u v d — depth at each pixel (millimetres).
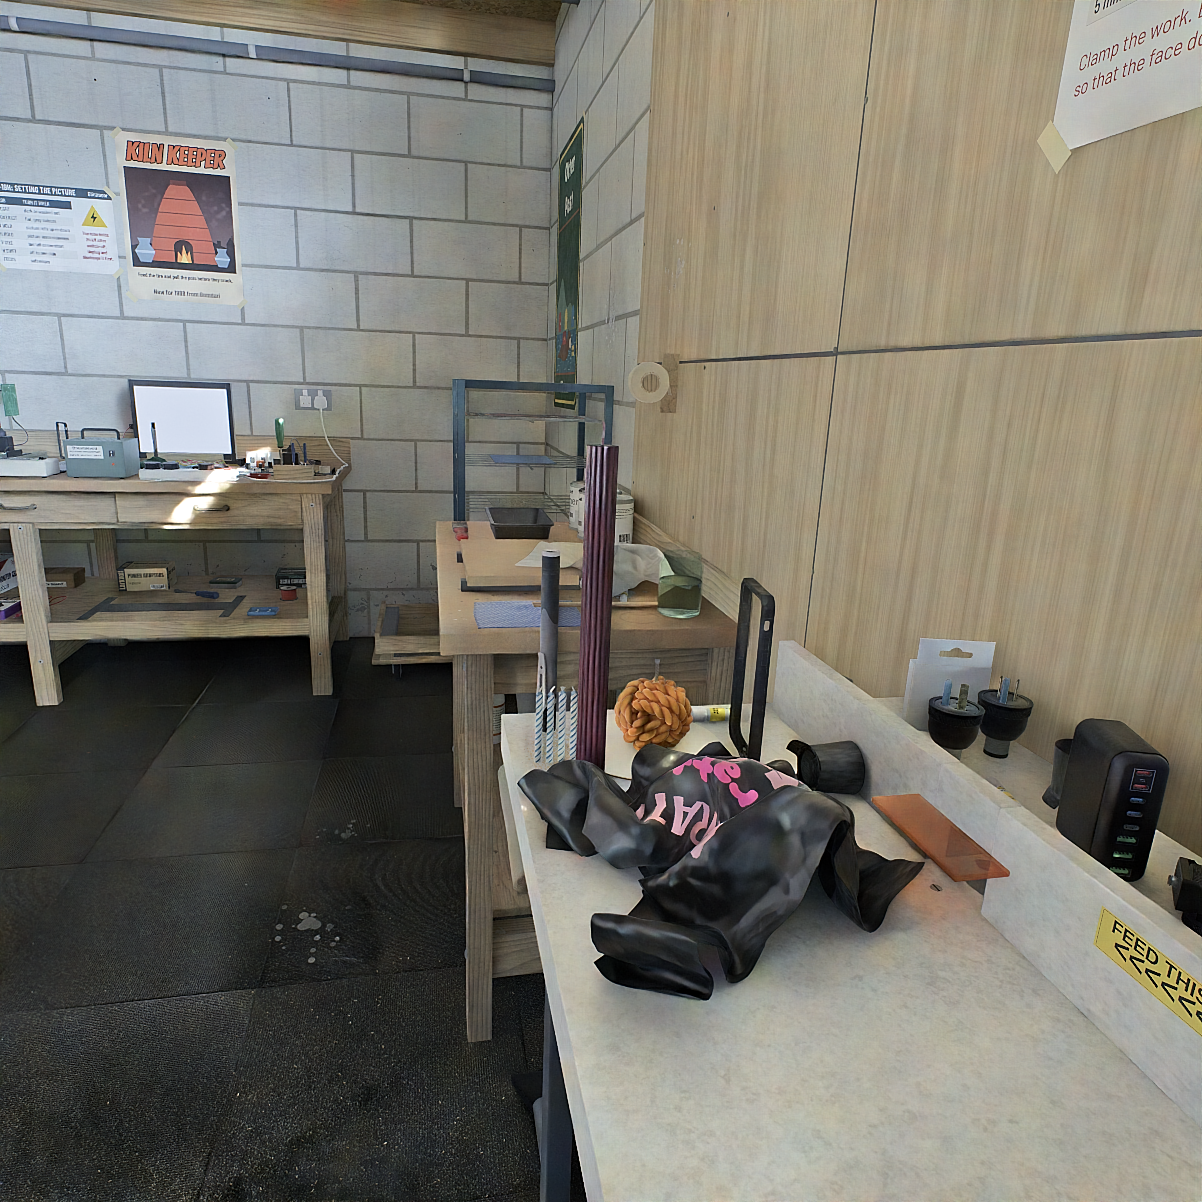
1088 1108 349
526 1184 1219
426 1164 1243
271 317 3295
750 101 1289
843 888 445
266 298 3274
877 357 935
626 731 668
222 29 3009
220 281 3223
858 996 409
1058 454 667
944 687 659
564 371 3102
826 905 480
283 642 3599
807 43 1095
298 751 2575
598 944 403
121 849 2018
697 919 451
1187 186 551
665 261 1763
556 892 482
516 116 3280
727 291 1401
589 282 2607
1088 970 398
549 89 3225
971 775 497
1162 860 542
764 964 429
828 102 1040
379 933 1752
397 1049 1453
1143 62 581
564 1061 393
